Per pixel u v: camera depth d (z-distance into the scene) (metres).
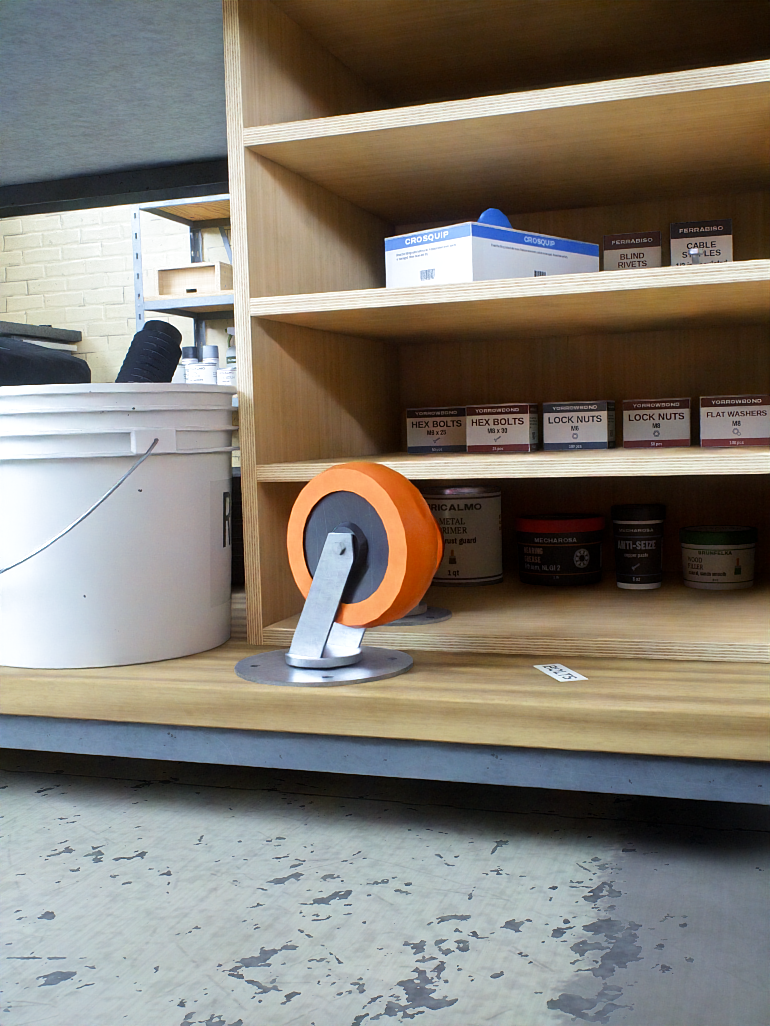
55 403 1.044
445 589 1.406
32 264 4.976
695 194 1.443
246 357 1.149
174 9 1.312
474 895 0.860
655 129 1.117
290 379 1.241
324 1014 0.691
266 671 1.017
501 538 1.462
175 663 1.086
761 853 0.926
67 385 1.038
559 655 1.067
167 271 4.274
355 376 1.439
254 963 0.761
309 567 1.026
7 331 4.415
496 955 0.761
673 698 0.887
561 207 1.501
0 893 0.893
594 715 0.874
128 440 1.063
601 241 1.505
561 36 1.332
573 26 1.300
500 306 1.129
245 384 1.151
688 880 0.876
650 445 1.378
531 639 1.074
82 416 1.048
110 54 1.459
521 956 0.759
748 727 0.837
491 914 0.826
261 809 1.074
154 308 4.238
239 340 1.150
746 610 1.181
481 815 1.038
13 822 1.059
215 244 4.680
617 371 1.512
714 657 1.020
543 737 0.888
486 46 1.359
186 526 1.108
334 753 0.959
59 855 0.971
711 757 0.848
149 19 1.341
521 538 1.432
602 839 0.968
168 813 1.071
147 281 4.797
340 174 1.269
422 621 1.155
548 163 1.247
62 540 1.060
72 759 1.263
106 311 4.873
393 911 0.836
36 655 1.078
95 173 2.105
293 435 1.248
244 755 0.987
